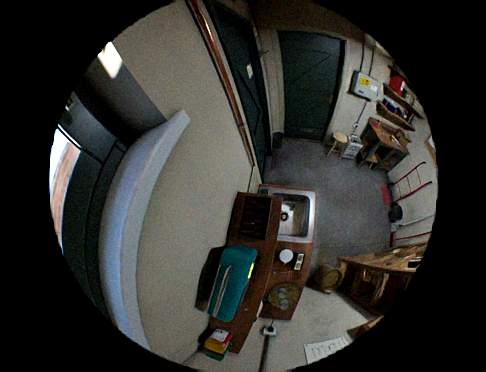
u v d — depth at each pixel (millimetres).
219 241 364
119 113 112
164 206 159
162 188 155
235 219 446
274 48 701
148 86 87
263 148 1515
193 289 209
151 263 118
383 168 1198
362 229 1134
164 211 159
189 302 181
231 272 232
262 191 894
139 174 103
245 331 203
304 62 810
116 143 138
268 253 362
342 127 1431
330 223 1379
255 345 178
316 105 1368
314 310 466
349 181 1528
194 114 198
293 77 1081
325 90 1067
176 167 180
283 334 256
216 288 217
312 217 743
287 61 879
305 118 1682
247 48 524
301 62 826
